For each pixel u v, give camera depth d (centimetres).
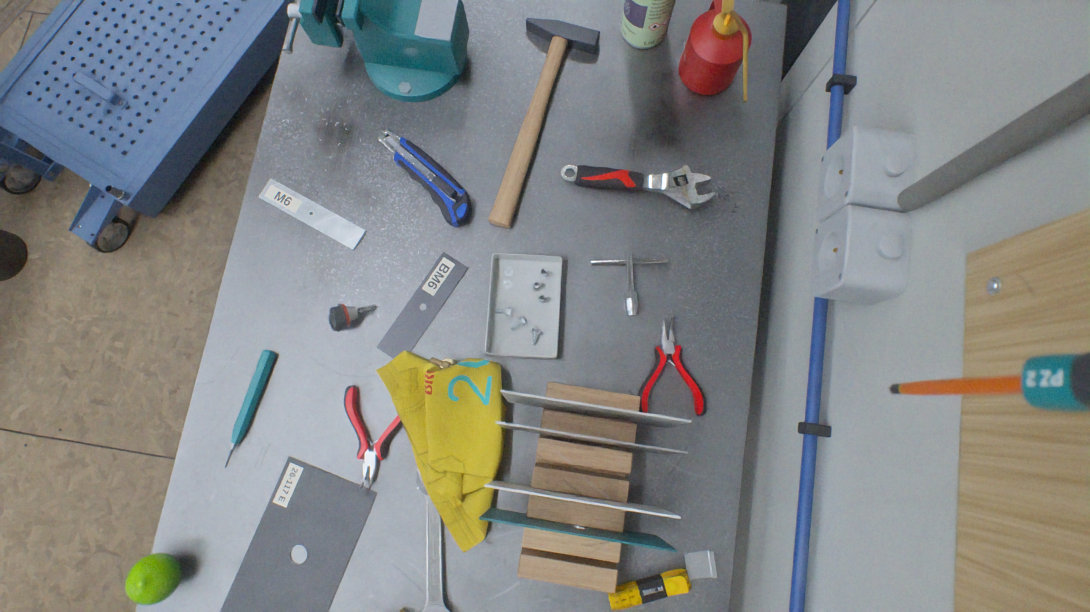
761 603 74.0
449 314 78.0
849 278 52.5
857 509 54.9
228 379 76.6
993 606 34.7
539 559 66.9
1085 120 35.7
